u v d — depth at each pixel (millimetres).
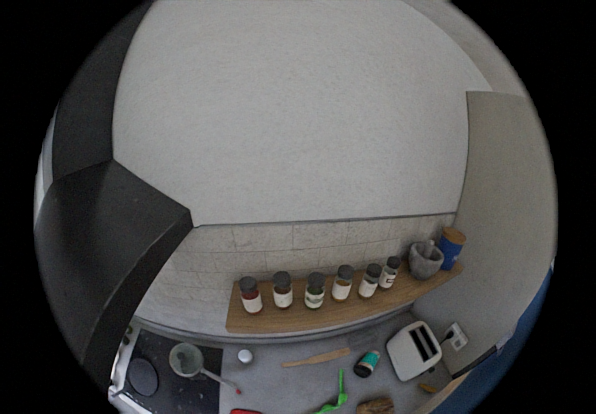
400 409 203
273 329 307
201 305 479
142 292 142
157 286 424
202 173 318
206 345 558
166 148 277
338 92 284
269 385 421
